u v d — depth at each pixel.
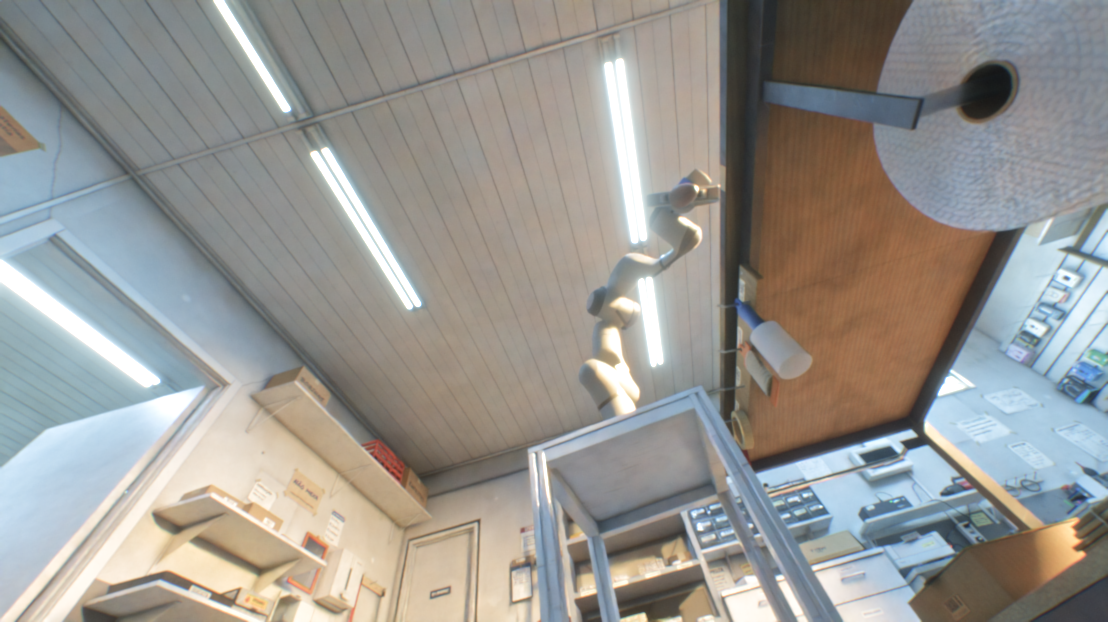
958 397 3.322
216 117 2.006
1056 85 0.353
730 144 0.716
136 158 2.054
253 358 2.509
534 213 2.577
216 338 2.296
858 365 1.171
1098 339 2.870
